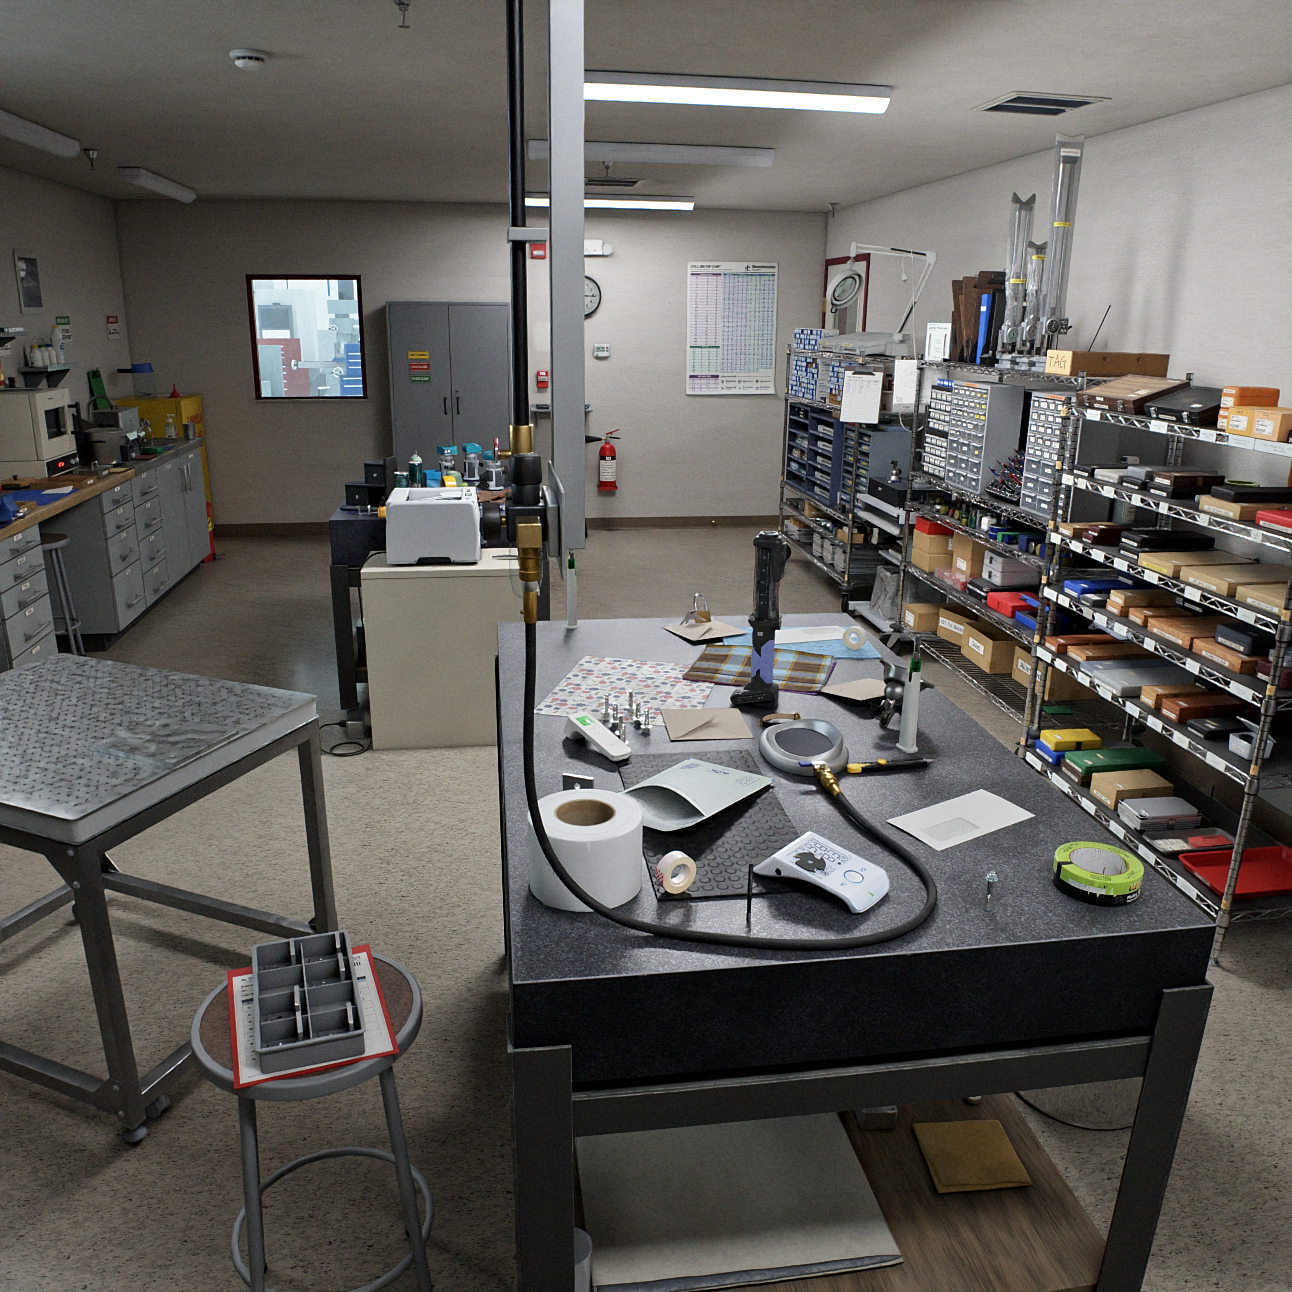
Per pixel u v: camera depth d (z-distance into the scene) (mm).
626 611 6365
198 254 7701
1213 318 3877
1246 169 3653
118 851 3451
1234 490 2853
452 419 8323
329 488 8360
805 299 8441
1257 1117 2330
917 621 5324
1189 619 3235
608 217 8040
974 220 5781
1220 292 3830
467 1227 2038
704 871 1466
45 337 6296
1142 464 3643
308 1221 2040
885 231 7085
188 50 3270
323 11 2862
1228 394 2811
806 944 1286
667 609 6421
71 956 2875
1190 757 4106
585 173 6215
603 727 1891
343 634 4548
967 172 5836
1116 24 2843
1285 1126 2300
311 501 8370
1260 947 2988
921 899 1408
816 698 2151
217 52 3303
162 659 5380
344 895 3221
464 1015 2675
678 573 7320
